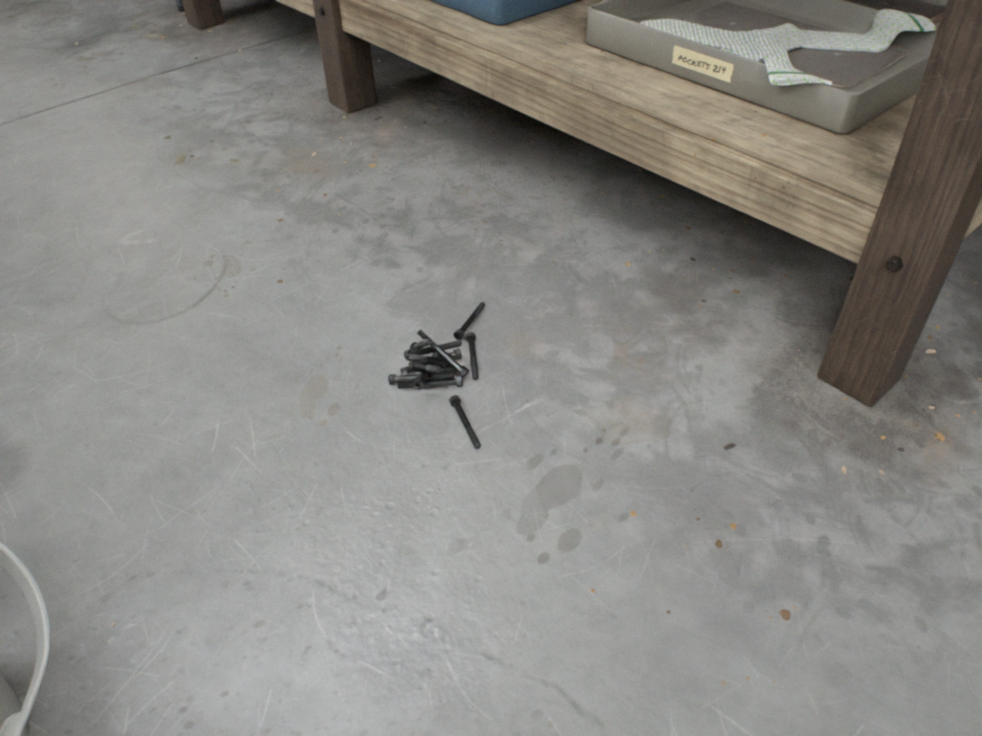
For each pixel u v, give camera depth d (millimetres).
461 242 1096
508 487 758
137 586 680
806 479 763
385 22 1223
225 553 705
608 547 705
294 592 674
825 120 837
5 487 765
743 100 907
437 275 1035
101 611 660
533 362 898
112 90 1533
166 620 655
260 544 712
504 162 1278
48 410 848
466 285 1017
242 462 788
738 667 618
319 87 1522
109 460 792
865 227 757
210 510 742
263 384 876
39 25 1874
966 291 993
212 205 1180
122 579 685
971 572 679
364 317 967
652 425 820
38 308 989
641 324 950
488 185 1220
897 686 602
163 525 730
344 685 611
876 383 814
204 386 874
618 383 870
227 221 1144
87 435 819
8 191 1228
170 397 861
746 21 1077
